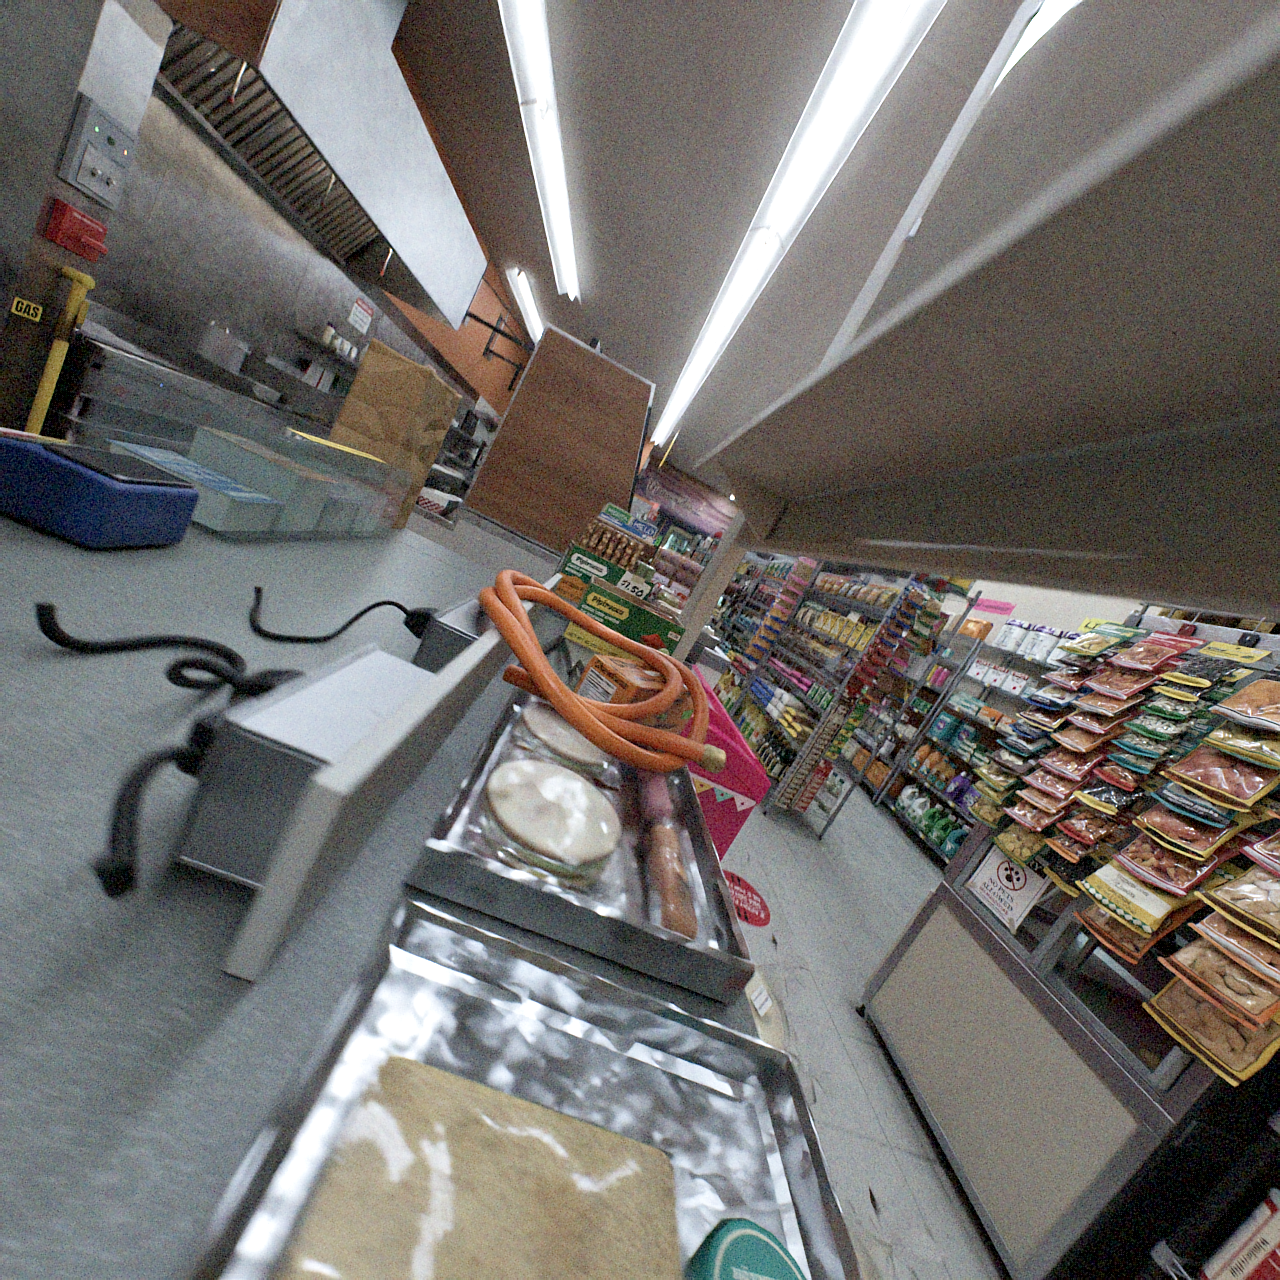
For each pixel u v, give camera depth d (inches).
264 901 6.41
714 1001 10.16
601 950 9.68
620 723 16.38
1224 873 42.43
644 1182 5.36
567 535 77.24
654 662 22.73
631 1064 7.86
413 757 10.16
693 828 15.35
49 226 59.34
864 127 83.00
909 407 12.05
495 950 7.74
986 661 178.19
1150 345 7.22
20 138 56.58
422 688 9.72
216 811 7.13
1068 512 10.19
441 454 257.56
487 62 115.92
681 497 481.71
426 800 11.62
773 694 142.25
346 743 7.62
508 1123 5.26
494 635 15.09
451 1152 4.83
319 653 15.53
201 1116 5.31
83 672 10.23
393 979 7.33
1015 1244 43.82
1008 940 55.53
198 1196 4.81
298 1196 4.97
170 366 86.53
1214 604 7.39
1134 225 5.83
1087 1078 44.67
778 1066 8.33
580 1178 5.14
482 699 18.08
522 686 16.66
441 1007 7.29
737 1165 7.22
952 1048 55.61
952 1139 51.62
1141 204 5.59
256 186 107.66
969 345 9.04
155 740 9.52
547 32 96.02
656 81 99.21
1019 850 56.85
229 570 17.94
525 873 9.38
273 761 7.05
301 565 21.86
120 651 11.33
